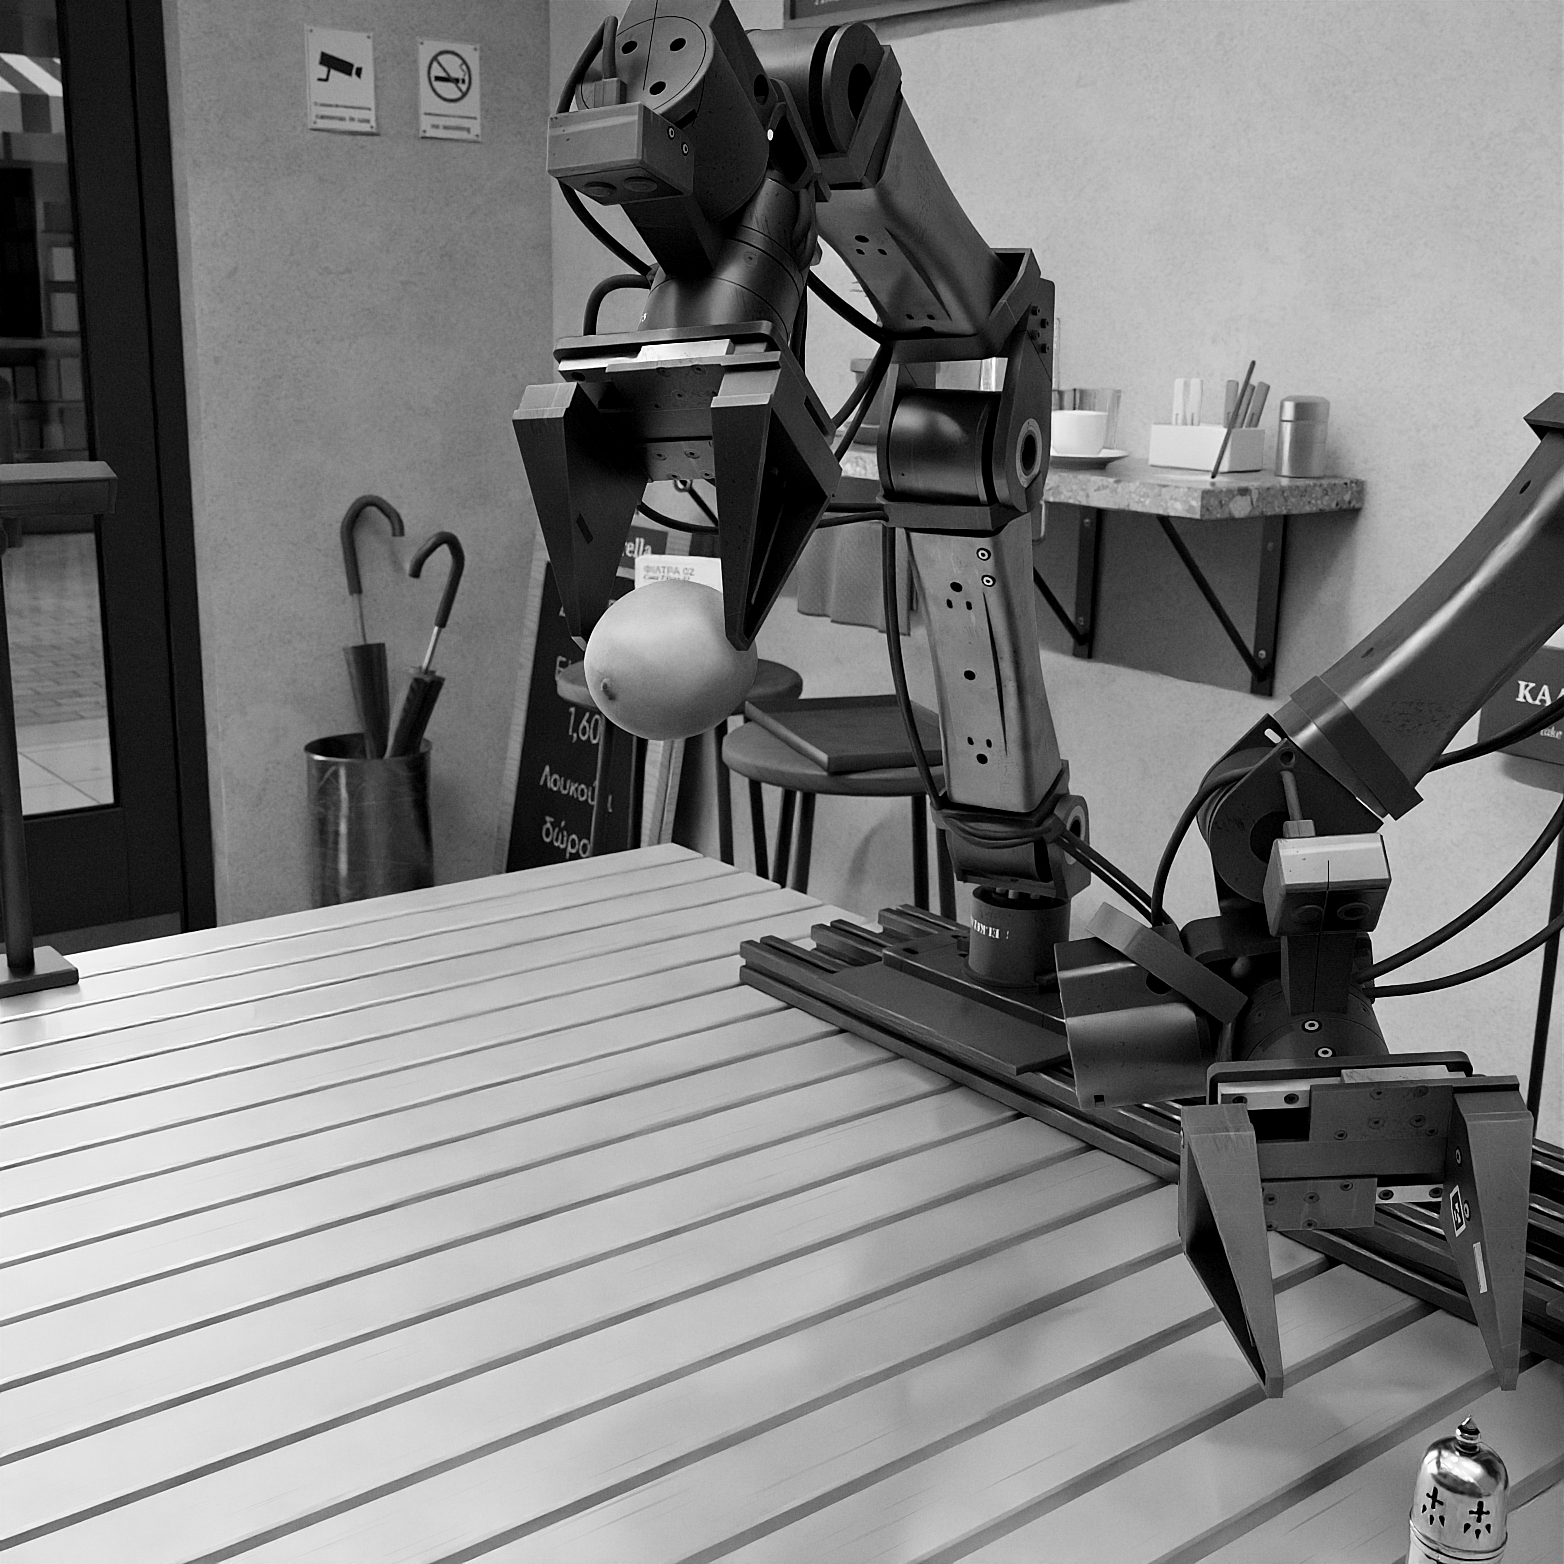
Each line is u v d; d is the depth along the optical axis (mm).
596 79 749
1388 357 2118
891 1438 810
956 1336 894
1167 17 2297
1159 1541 746
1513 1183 708
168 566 3220
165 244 3110
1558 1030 2062
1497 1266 699
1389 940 2220
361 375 3297
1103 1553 738
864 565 2495
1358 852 740
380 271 3280
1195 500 2004
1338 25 2113
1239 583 2324
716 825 3297
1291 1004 786
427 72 3256
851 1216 1008
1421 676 767
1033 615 1107
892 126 872
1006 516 1040
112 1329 885
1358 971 818
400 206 3278
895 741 2148
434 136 3287
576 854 3408
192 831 3341
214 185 3079
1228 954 809
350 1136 1093
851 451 2441
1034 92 2484
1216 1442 812
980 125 2569
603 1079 1181
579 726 3413
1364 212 2118
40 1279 929
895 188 878
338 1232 980
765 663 2626
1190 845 2443
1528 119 1952
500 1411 825
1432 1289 927
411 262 3311
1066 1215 1017
